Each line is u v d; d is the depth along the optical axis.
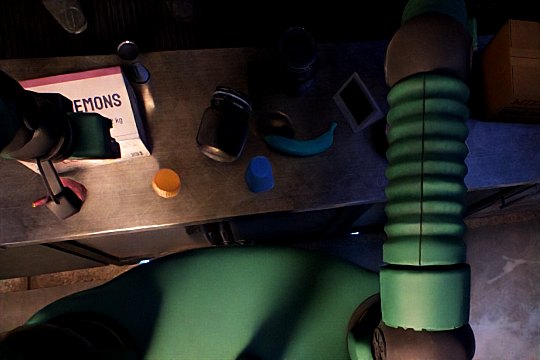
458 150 0.446
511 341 2.148
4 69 0.992
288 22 1.110
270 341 0.571
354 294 0.595
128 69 1.040
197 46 1.069
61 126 0.445
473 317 2.120
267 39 1.101
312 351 0.581
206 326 0.558
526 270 2.184
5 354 0.320
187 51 1.066
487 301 2.138
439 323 0.441
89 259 1.537
